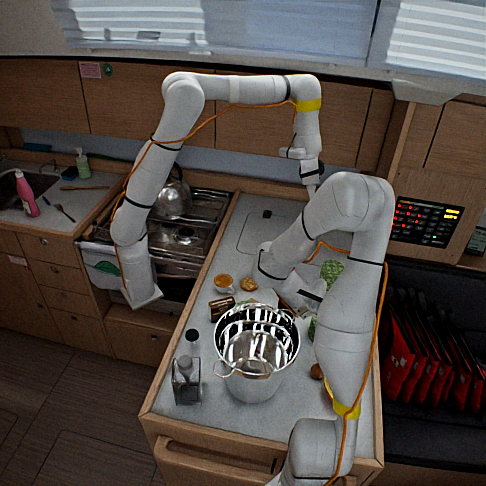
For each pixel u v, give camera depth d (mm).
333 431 584
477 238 1519
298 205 1724
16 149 1909
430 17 793
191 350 1084
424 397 1347
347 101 1357
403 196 1329
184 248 1515
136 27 996
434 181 1268
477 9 745
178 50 1032
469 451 1273
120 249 1096
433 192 1295
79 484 1500
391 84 1002
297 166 1759
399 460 1304
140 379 1940
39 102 1603
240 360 1061
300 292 888
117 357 1992
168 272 1550
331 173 1746
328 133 1449
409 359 1149
